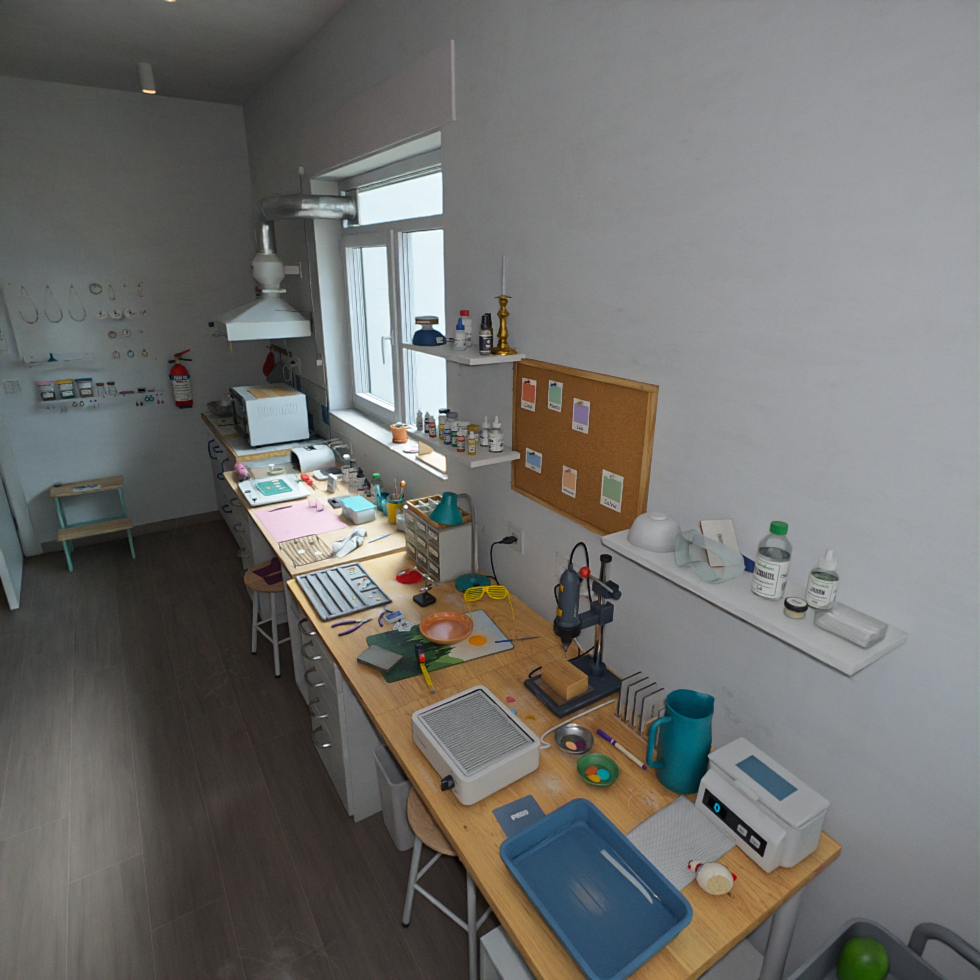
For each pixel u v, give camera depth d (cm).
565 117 147.2
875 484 101.5
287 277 372.9
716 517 130.5
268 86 337.1
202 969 165.1
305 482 306.8
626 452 148.3
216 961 167.0
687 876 109.5
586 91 140.0
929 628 98.4
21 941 171.8
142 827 206.7
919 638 100.0
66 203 357.6
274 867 193.1
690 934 100.2
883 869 112.6
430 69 192.0
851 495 105.2
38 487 391.4
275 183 358.8
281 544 234.9
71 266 367.4
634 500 149.0
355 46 236.7
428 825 155.3
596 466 158.7
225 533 433.8
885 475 99.9
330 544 240.1
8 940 172.0
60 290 366.0
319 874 190.9
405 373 287.2
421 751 137.8
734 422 122.4
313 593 202.9
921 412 93.8
